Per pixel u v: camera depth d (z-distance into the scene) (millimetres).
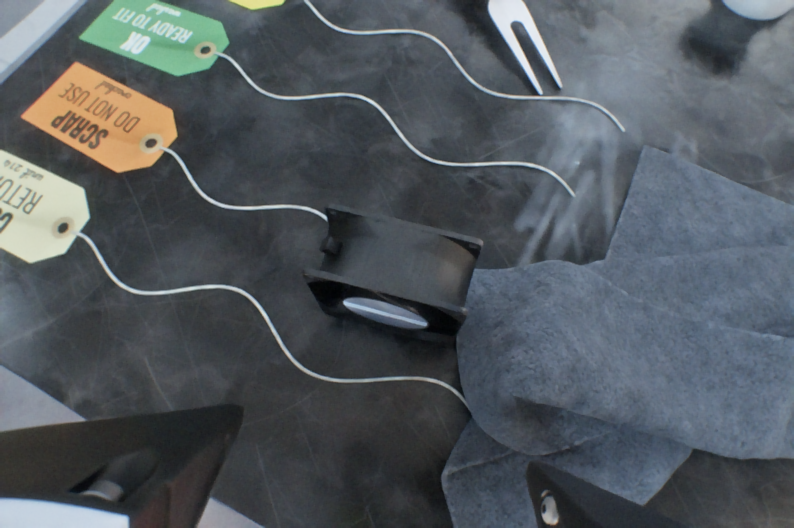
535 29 366
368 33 375
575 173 331
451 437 268
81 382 278
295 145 338
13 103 351
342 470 262
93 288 299
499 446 259
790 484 259
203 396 276
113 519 55
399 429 270
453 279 230
